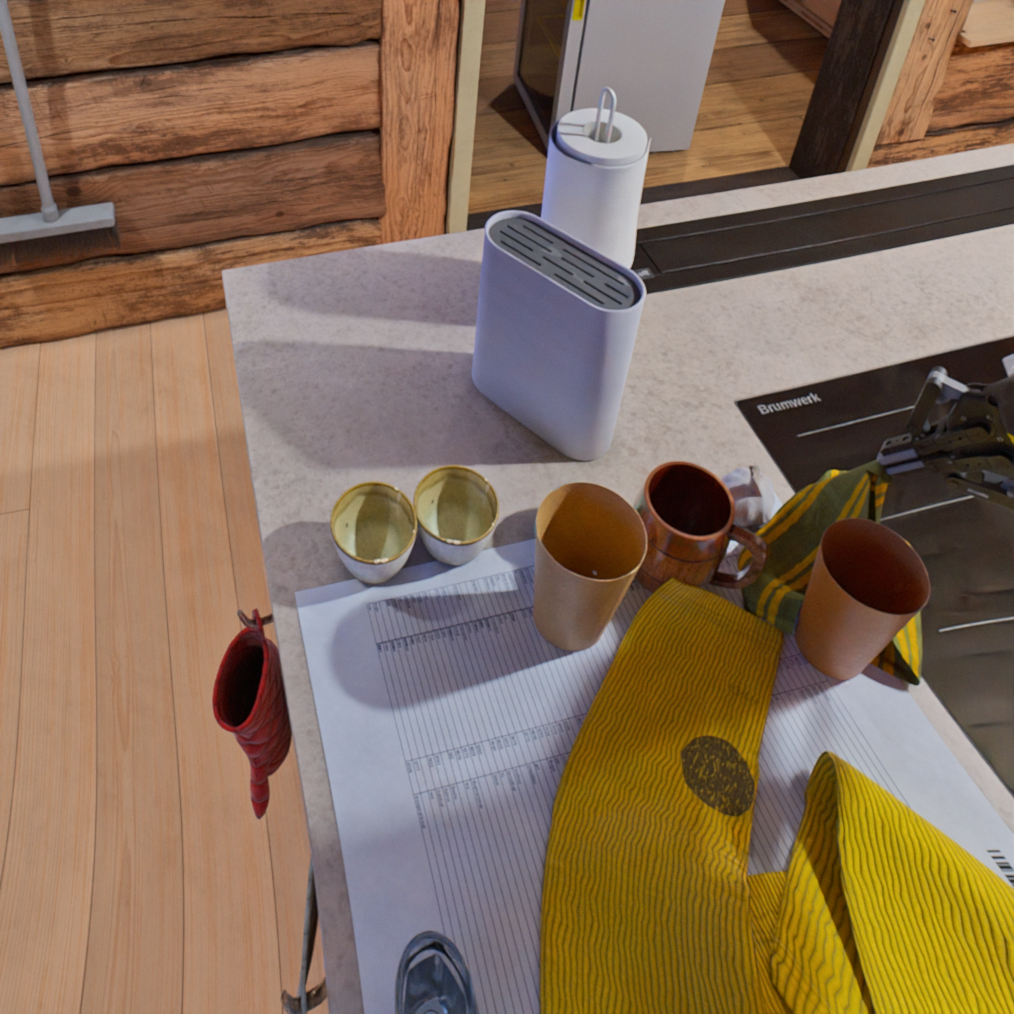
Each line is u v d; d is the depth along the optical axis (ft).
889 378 3.502
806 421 3.347
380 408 3.413
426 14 6.674
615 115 3.446
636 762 2.416
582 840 2.269
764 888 2.211
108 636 5.584
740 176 9.338
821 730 2.493
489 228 3.183
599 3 8.595
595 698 2.555
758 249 4.121
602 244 3.433
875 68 8.151
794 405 3.408
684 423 3.352
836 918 2.209
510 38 11.765
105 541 6.116
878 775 2.425
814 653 2.591
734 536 2.648
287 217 7.411
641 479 3.161
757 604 2.730
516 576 2.875
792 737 2.478
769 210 4.344
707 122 10.167
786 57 11.333
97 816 4.792
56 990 4.357
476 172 9.421
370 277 3.977
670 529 2.637
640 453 3.248
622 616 2.762
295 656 2.677
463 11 6.693
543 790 2.375
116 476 6.530
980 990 2.154
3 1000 4.360
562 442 3.216
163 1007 4.295
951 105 8.493
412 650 2.687
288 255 7.655
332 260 4.066
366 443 3.289
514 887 2.218
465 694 2.580
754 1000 2.032
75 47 6.228
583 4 8.576
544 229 3.174
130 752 5.037
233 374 7.277
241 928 4.446
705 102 10.501
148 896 4.540
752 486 2.947
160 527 6.203
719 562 2.690
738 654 2.644
